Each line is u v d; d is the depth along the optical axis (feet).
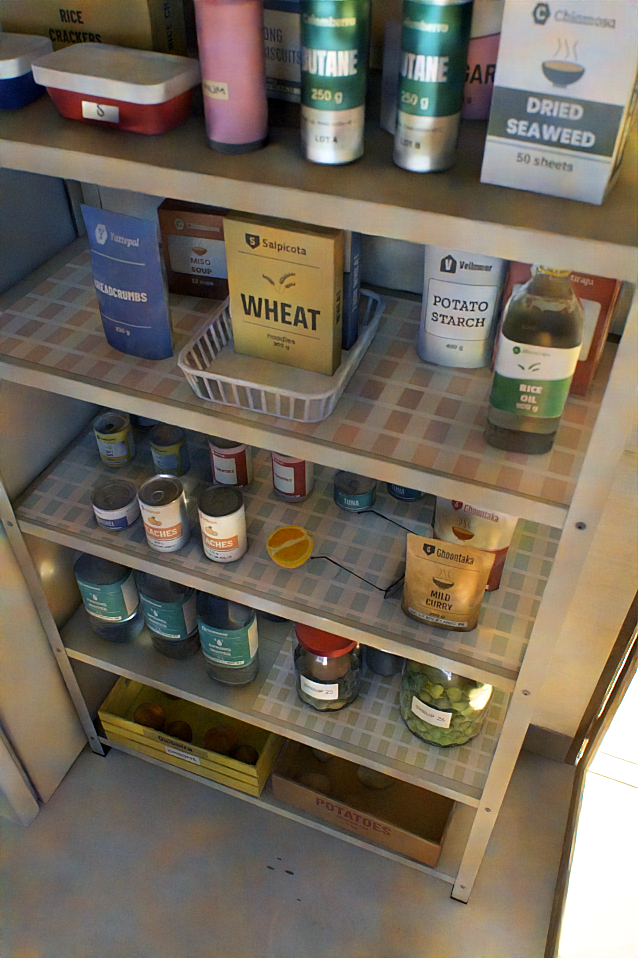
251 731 6.191
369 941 5.432
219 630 4.725
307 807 5.703
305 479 4.527
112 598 5.050
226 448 4.426
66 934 5.459
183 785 6.233
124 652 5.344
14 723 5.306
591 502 2.895
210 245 3.854
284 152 2.769
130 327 3.563
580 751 6.321
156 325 3.543
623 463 4.332
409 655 3.948
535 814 6.072
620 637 5.213
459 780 4.694
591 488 2.855
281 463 4.427
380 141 2.845
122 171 2.745
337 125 2.591
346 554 4.328
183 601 4.895
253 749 5.928
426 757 4.799
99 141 2.839
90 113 2.881
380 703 5.065
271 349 3.594
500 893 5.658
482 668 3.806
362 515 4.544
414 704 4.660
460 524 3.925
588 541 3.021
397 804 5.776
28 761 5.597
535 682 3.695
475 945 5.416
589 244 2.305
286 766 5.888
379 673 5.205
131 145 2.813
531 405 3.011
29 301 4.044
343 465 3.264
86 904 5.599
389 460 3.172
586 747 6.027
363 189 2.547
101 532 4.443
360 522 4.504
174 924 5.507
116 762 6.371
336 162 2.672
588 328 3.267
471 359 3.588
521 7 2.229
